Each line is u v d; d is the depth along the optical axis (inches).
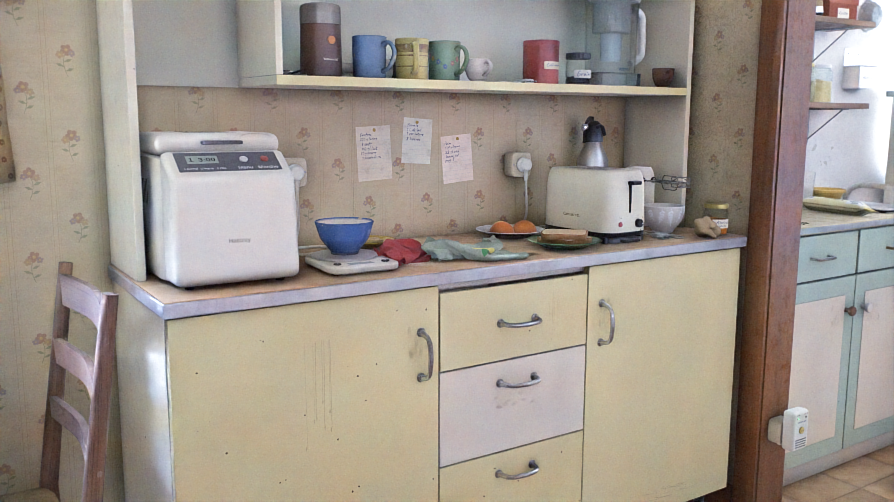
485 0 89.22
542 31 94.00
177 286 62.51
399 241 79.16
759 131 89.23
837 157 129.70
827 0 115.93
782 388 94.07
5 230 67.22
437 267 70.84
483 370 73.58
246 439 61.99
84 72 68.91
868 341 109.39
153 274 67.19
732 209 93.64
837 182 130.58
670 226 92.15
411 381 69.49
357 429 67.20
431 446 71.52
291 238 64.00
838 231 103.73
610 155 102.94
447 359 71.25
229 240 61.40
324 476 66.09
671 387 87.87
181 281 59.80
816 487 105.64
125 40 61.25
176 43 72.19
